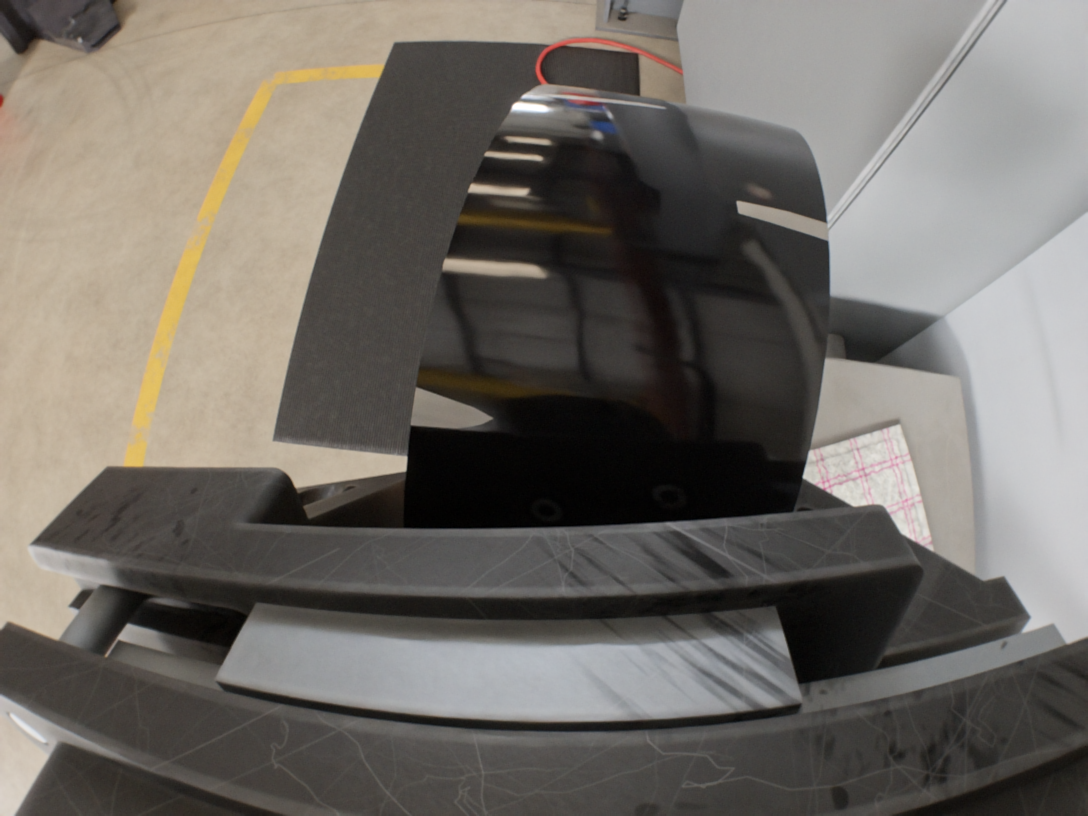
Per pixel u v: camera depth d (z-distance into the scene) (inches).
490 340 2.51
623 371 2.43
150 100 63.02
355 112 61.32
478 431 2.54
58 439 47.12
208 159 58.93
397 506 3.17
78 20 69.16
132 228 55.61
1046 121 10.30
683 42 40.34
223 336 51.63
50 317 51.57
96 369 49.86
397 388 50.51
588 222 2.56
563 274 2.50
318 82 63.20
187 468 2.06
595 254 2.51
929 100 11.31
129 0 74.09
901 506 18.09
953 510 18.24
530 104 3.08
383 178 57.76
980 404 19.82
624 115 3.02
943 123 11.90
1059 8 6.99
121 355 50.50
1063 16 7.12
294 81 63.34
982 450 19.44
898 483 18.35
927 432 19.19
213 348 51.19
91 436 47.55
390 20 67.71
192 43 67.28
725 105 29.39
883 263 19.50
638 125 2.93
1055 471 14.87
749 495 2.39
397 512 3.16
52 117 63.10
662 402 2.41
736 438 2.37
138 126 61.28
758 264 2.45
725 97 29.33
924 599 2.16
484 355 2.51
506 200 2.63
